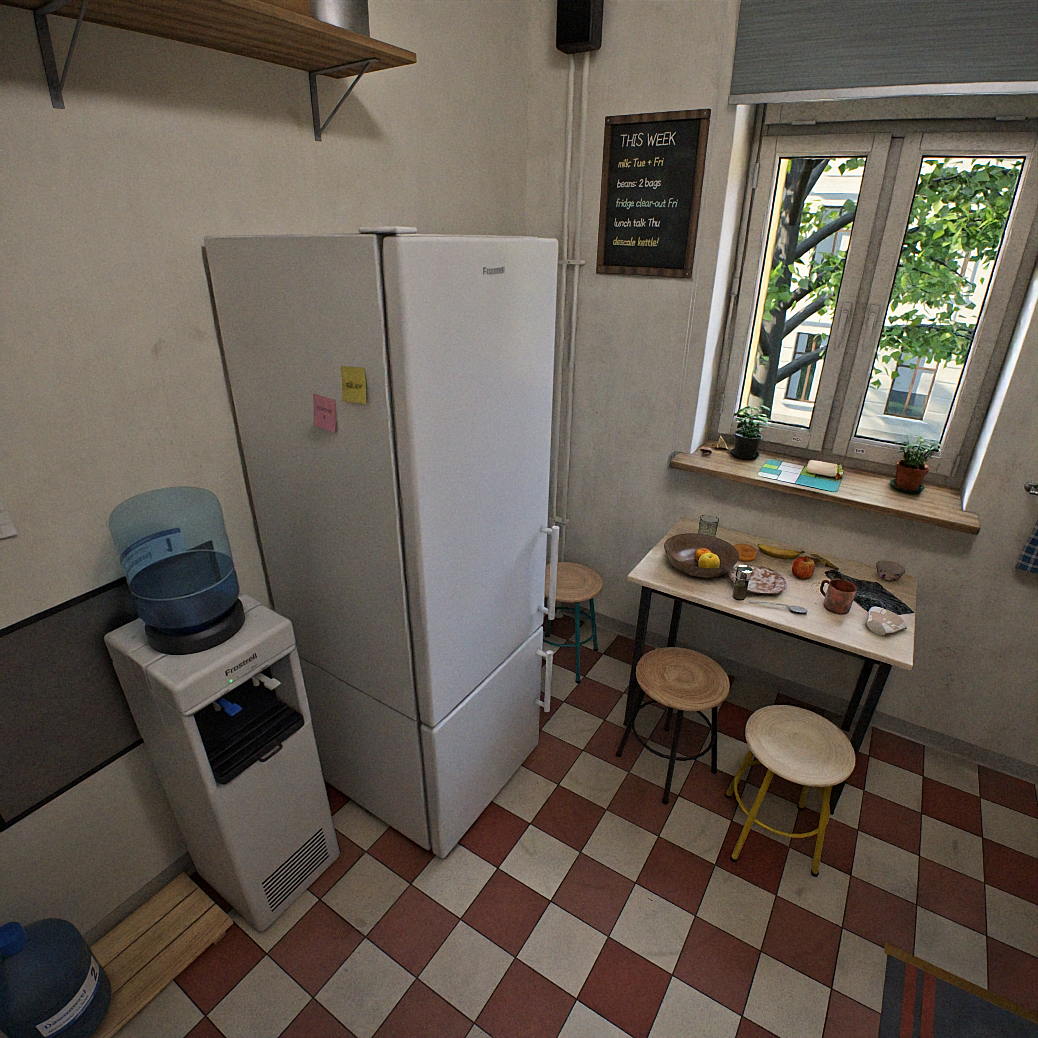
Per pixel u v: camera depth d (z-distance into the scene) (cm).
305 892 178.8
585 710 253.3
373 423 127.7
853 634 180.9
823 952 163.6
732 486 242.2
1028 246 180.6
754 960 162.1
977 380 200.1
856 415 226.5
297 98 149.9
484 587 163.7
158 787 167.1
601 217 228.8
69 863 148.7
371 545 144.1
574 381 264.5
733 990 155.1
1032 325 170.3
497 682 185.6
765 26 175.9
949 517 193.0
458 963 161.4
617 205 224.6
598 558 293.4
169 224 132.4
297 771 161.4
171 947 158.5
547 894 180.2
